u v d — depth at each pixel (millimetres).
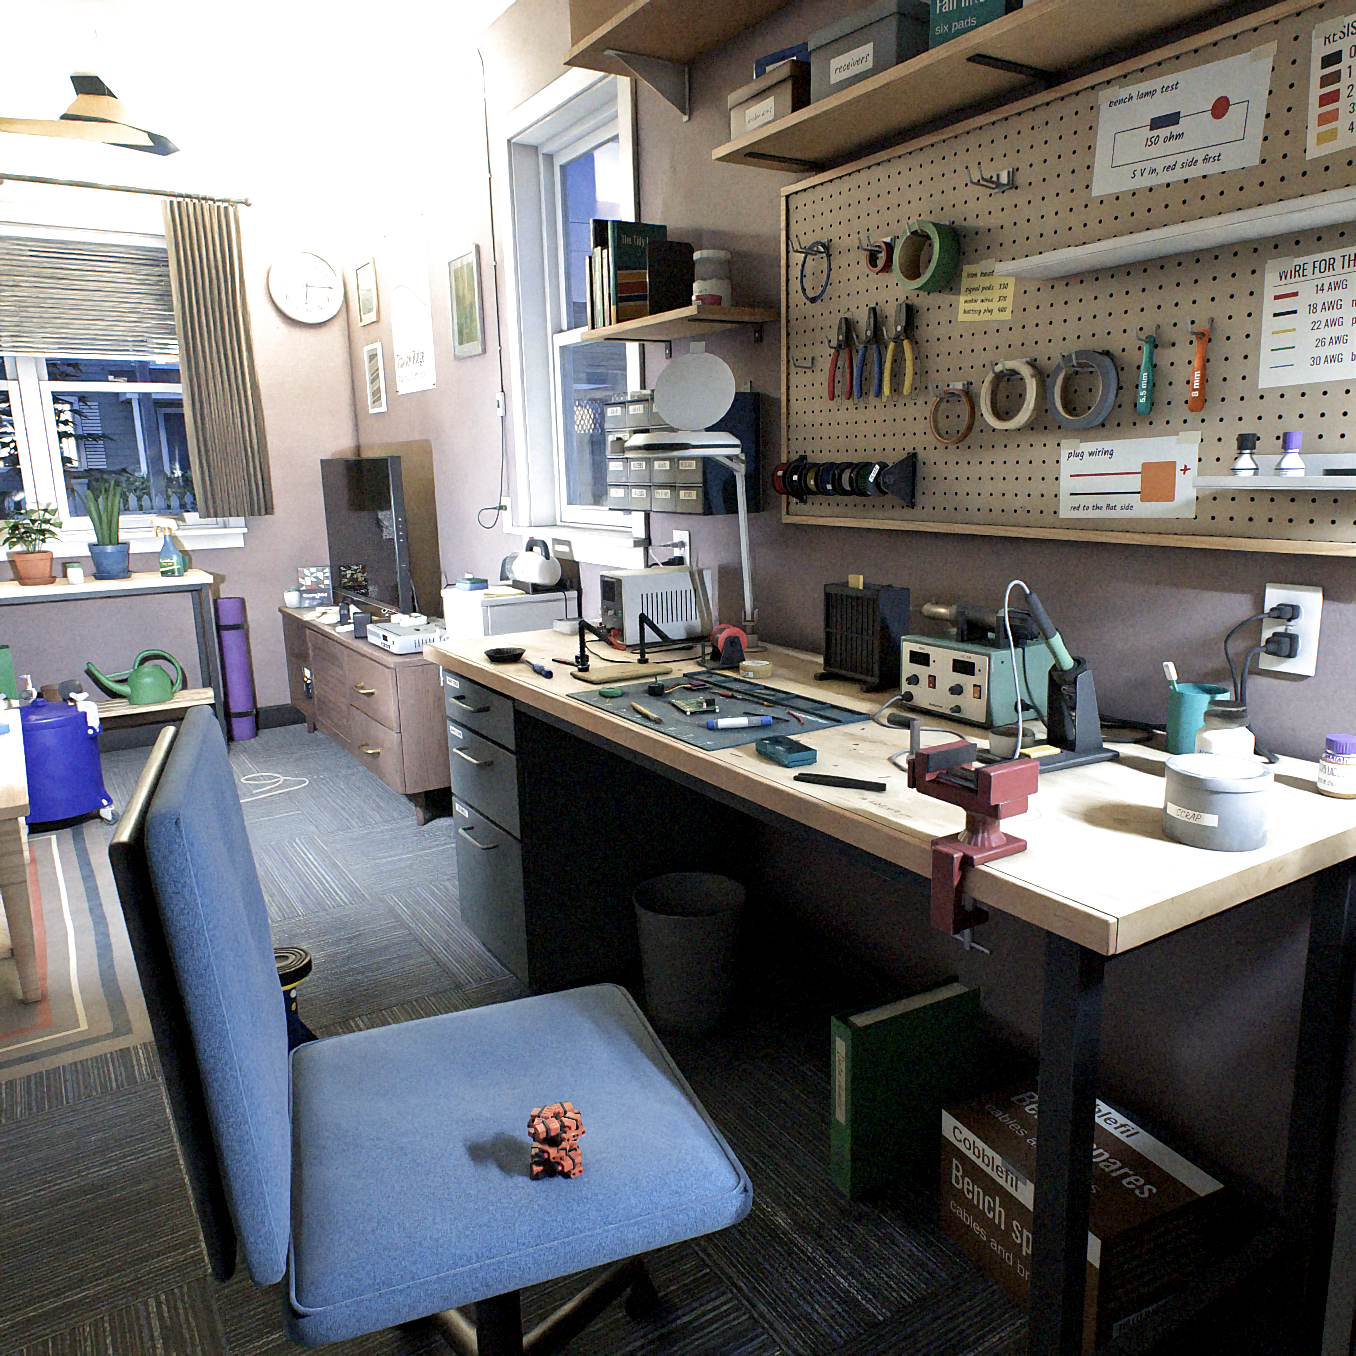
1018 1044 1866
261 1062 919
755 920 2346
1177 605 1499
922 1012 1676
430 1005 2296
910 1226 1610
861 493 1873
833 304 1981
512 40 2985
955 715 1587
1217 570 1443
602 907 2271
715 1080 1995
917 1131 1718
